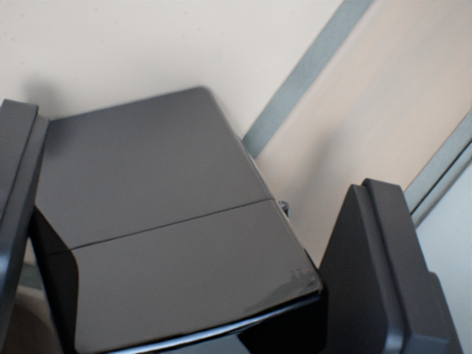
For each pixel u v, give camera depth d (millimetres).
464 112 201
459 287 196
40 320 189
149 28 166
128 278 139
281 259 140
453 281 198
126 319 133
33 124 139
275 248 142
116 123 167
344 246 146
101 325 132
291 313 134
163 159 159
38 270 145
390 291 125
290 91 185
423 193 214
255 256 141
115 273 139
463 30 188
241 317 132
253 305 134
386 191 146
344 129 193
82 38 163
